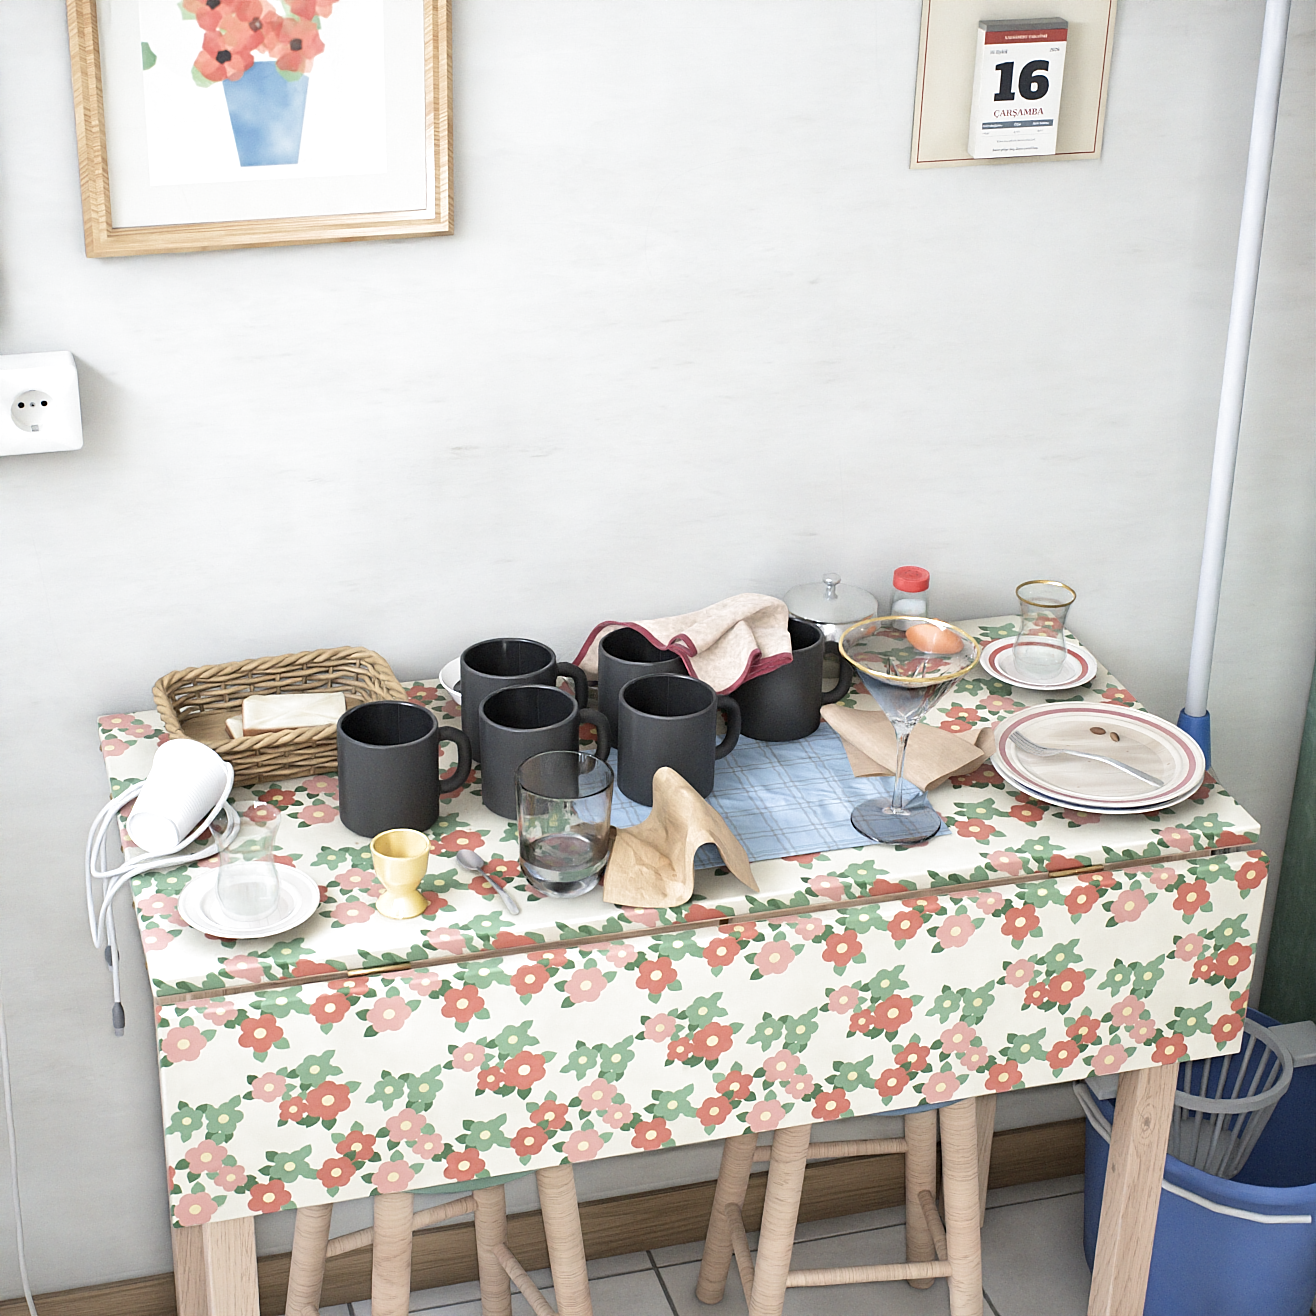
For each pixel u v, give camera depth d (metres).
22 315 2.137
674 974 2.049
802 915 2.079
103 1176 2.549
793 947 2.072
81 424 2.194
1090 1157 2.716
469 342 2.265
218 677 2.286
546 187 2.221
